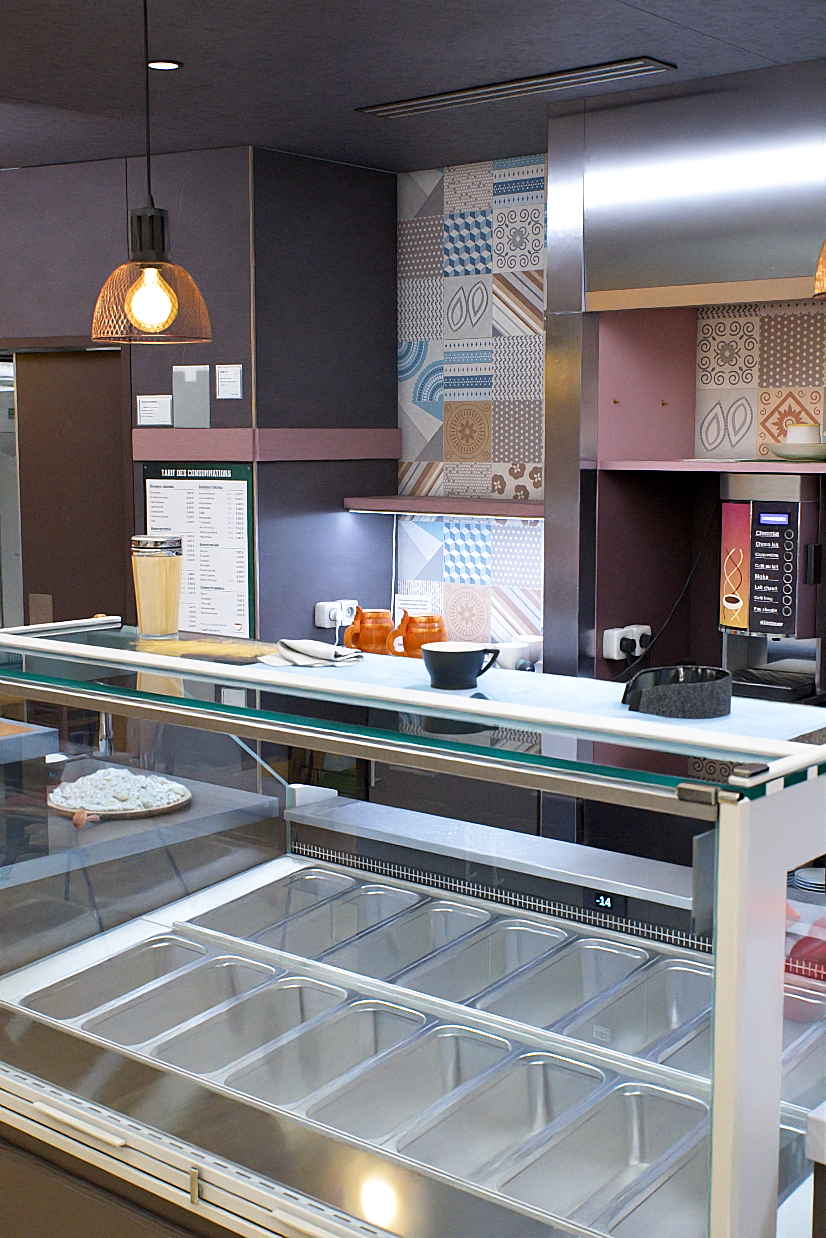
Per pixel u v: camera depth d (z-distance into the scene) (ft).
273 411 15.829
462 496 16.813
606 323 13.619
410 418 17.183
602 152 13.047
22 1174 7.805
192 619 16.219
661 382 14.385
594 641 13.861
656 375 14.310
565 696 6.739
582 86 12.697
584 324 13.363
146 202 9.073
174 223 15.807
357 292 16.646
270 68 12.057
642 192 12.841
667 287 12.812
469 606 16.892
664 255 12.784
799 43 11.303
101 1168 7.460
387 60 11.803
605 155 13.031
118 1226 7.327
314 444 16.238
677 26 10.826
